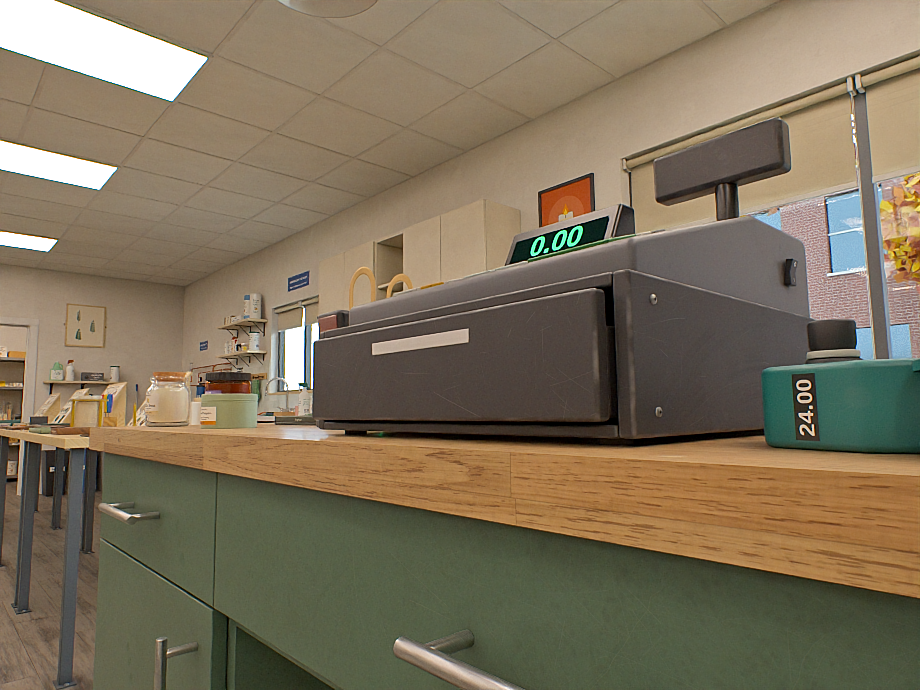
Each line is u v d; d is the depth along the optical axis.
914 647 0.206
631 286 0.349
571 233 0.684
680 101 3.038
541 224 3.654
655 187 0.665
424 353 0.460
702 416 0.394
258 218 5.632
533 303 0.381
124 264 7.298
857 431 0.282
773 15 2.724
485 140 4.061
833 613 0.225
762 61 2.747
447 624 0.381
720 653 0.254
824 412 0.297
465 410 0.422
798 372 0.311
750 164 0.589
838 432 0.290
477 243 3.606
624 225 0.650
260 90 3.394
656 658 0.275
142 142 4.017
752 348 0.457
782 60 2.682
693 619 0.264
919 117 2.344
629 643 0.286
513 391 0.389
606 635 0.295
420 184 4.608
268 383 5.848
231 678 0.662
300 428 0.832
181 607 0.737
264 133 3.918
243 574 0.610
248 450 0.570
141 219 5.606
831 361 0.312
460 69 3.211
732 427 0.422
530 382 0.379
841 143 2.540
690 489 0.247
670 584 0.273
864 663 0.216
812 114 2.635
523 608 0.335
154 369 8.232
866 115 2.497
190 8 2.700
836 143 2.554
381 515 0.440
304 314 6.039
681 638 0.267
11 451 8.942
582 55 3.098
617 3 2.698
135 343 8.101
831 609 0.225
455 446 0.376
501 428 0.415
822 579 0.209
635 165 3.252
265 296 6.561
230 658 0.667
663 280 0.375
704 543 0.241
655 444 0.370
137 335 8.126
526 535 0.337
